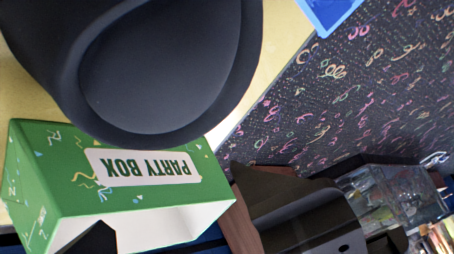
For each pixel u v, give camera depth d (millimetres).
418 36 1916
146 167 365
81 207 304
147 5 225
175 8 227
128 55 232
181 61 244
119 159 348
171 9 227
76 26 205
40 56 224
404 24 1747
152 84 248
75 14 204
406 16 1696
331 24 299
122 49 230
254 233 2434
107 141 295
